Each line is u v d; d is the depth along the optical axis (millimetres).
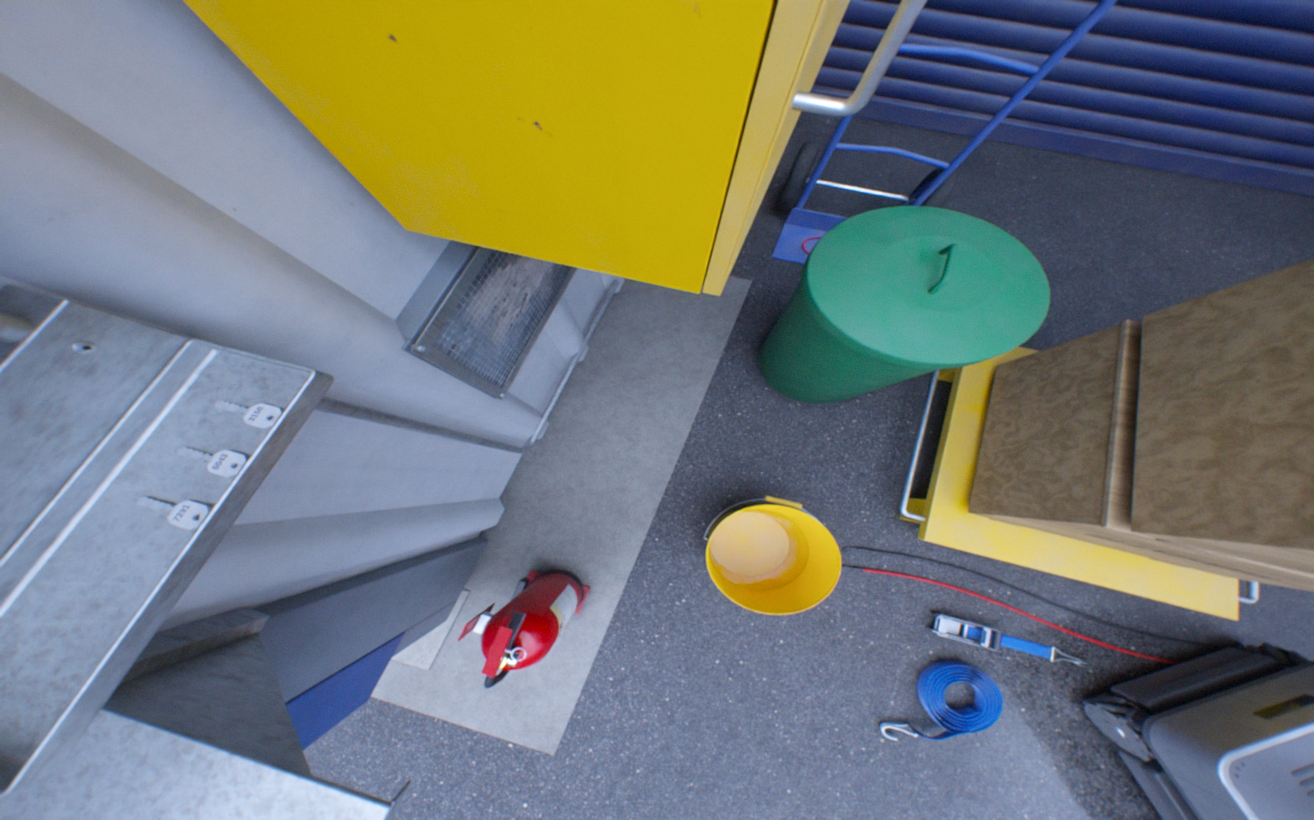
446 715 1047
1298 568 638
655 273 382
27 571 248
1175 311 749
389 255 458
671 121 219
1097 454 785
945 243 778
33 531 244
